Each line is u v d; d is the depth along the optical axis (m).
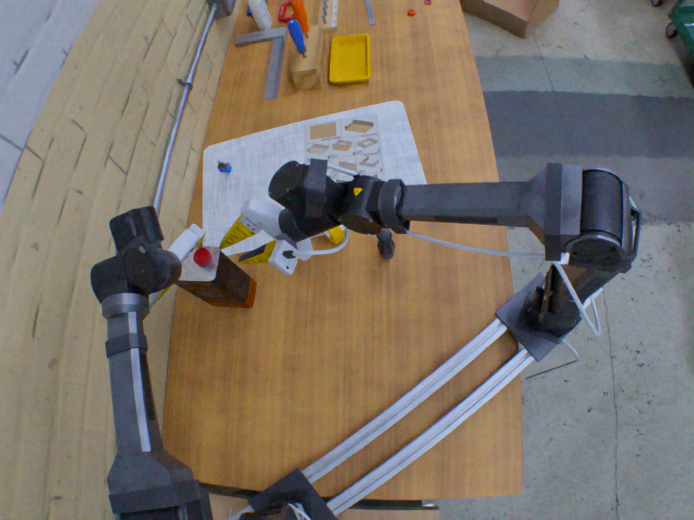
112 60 0.682
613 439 1.385
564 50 2.112
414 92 1.021
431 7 1.140
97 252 0.668
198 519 0.343
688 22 1.896
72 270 0.602
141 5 0.751
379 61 1.081
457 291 0.823
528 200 0.391
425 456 0.720
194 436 0.801
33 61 0.491
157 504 0.323
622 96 1.939
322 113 1.043
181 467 0.362
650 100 1.902
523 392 1.533
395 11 1.154
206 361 0.857
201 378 0.845
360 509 0.830
